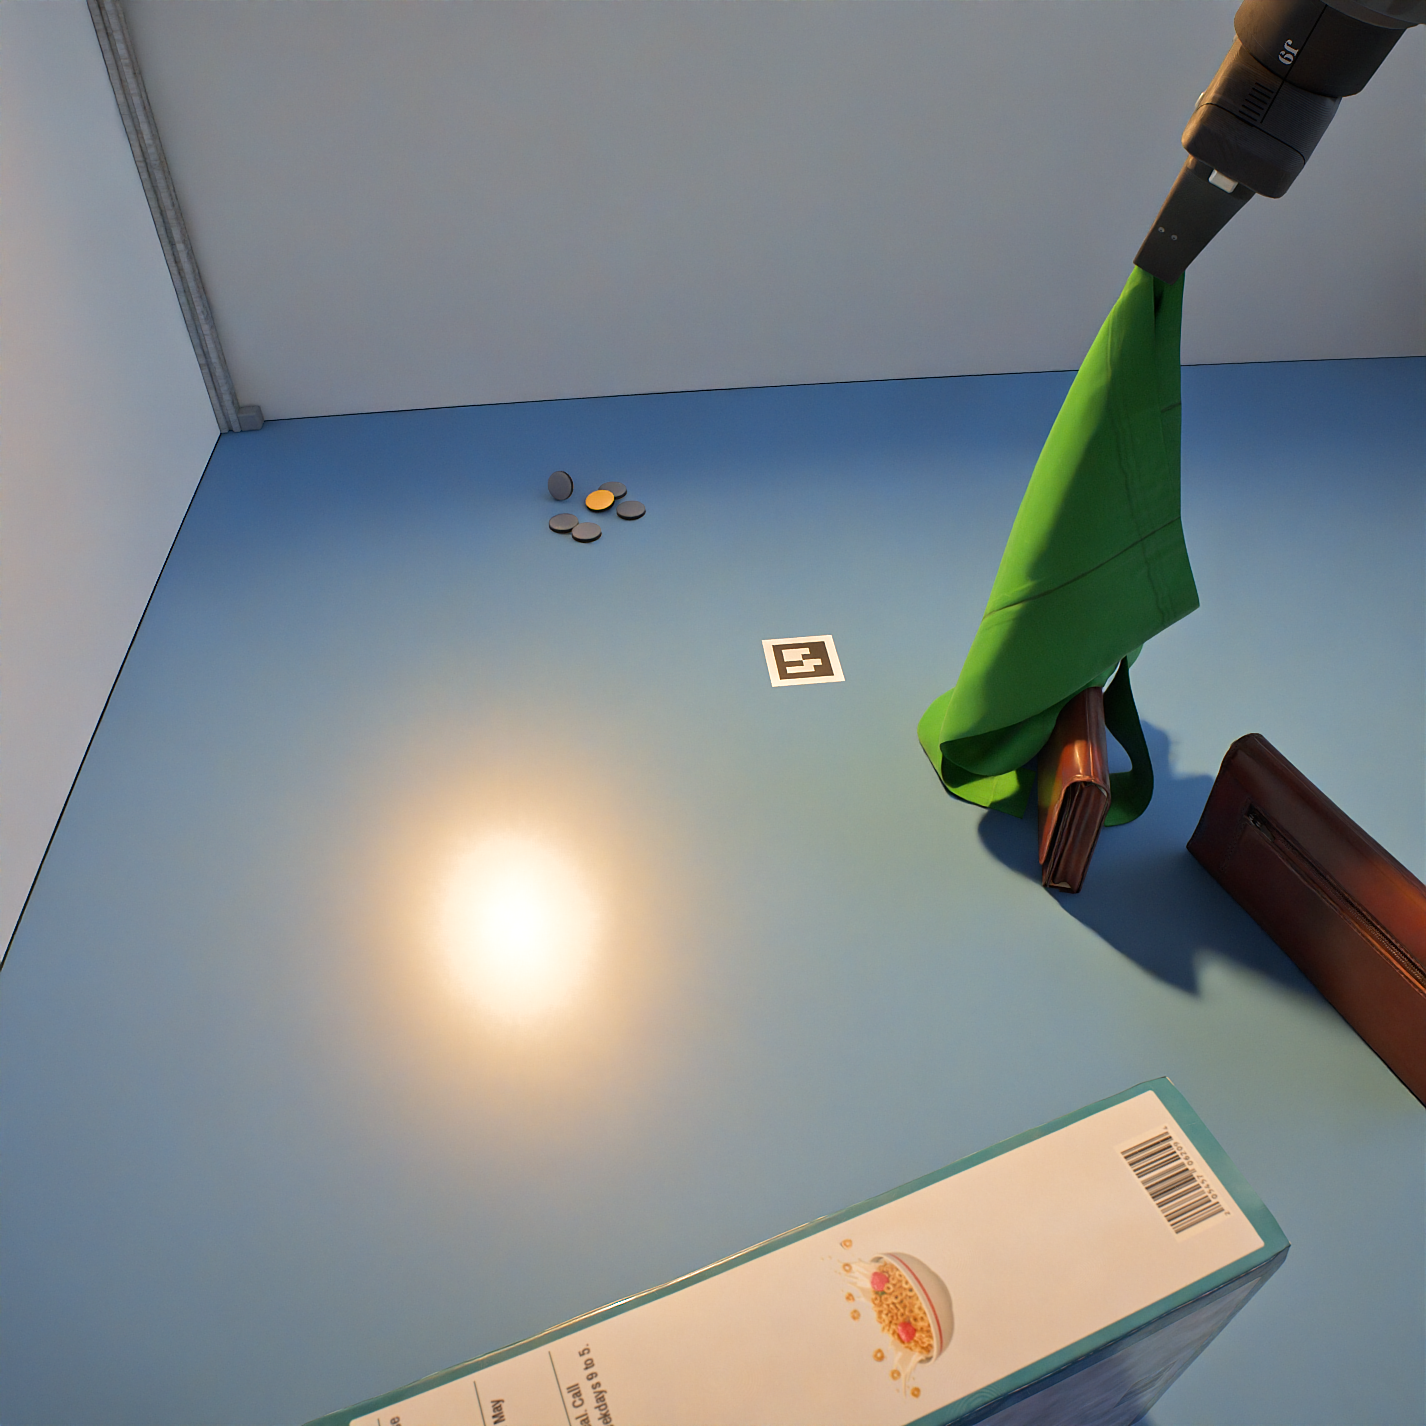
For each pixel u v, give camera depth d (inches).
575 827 27.93
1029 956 24.99
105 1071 22.99
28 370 28.27
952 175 40.17
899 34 36.78
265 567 36.23
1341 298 45.08
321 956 25.13
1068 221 41.77
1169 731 30.25
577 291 41.55
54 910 26.07
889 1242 12.99
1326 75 15.59
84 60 32.42
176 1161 21.56
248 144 36.75
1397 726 30.31
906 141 39.19
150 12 33.75
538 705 31.23
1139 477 22.35
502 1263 20.16
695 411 43.58
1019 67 37.87
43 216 29.48
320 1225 20.66
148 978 24.69
